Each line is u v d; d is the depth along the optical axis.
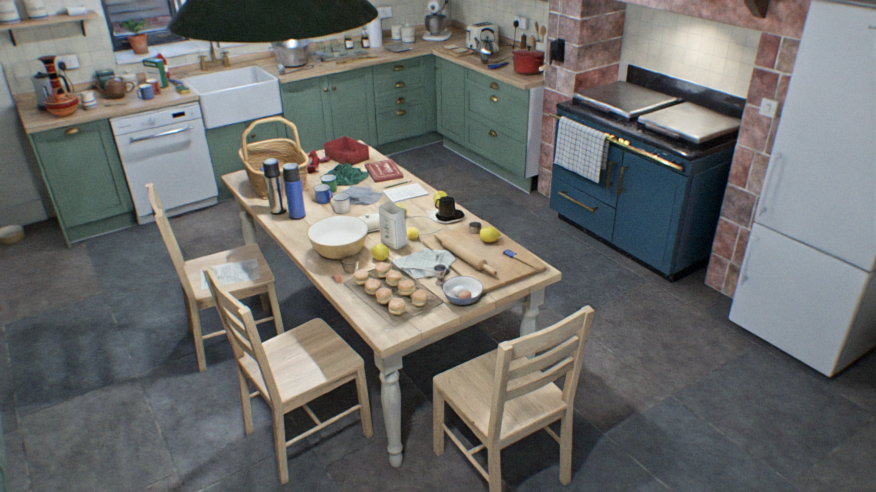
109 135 4.515
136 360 3.635
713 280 4.100
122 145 4.559
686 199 3.818
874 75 2.765
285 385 2.794
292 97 5.155
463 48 5.512
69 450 3.099
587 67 4.593
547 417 2.633
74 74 4.747
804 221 3.221
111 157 4.583
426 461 3.006
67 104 4.279
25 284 4.295
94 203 4.657
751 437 3.094
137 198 4.771
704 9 3.588
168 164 4.793
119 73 4.909
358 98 5.487
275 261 4.481
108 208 4.718
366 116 5.603
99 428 3.213
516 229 4.796
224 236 4.781
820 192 3.110
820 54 2.921
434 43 5.787
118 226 4.877
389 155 5.975
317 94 5.263
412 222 3.337
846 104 2.893
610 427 3.162
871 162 2.880
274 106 5.066
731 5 3.452
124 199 4.754
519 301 2.989
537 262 2.959
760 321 3.610
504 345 2.234
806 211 3.197
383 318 2.642
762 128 3.521
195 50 5.125
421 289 2.833
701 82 4.237
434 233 3.239
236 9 0.962
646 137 3.906
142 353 3.685
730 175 3.771
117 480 2.946
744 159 3.666
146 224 4.960
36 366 3.608
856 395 3.315
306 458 3.033
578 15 4.365
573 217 4.655
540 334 2.282
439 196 3.439
